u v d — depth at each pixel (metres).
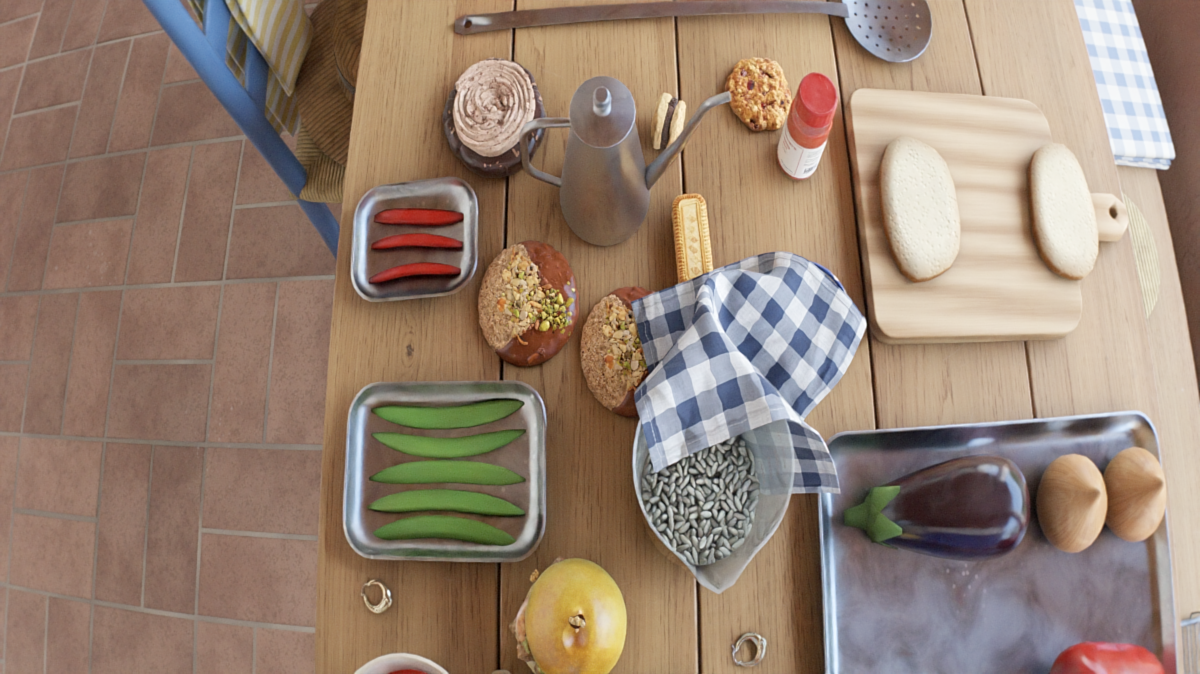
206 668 1.340
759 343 0.681
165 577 1.384
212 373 1.499
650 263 0.744
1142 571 0.654
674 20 0.847
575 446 0.699
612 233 0.732
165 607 1.369
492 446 0.692
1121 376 0.713
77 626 1.349
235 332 1.520
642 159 0.706
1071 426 0.686
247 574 1.391
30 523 1.404
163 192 1.609
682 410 0.563
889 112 0.766
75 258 1.570
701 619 0.660
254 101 0.979
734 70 0.792
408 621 0.659
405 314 0.733
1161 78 1.568
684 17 0.819
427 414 0.698
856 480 0.685
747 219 0.757
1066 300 0.712
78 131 1.663
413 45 0.813
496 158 0.754
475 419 0.698
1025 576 0.658
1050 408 0.705
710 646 0.653
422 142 0.781
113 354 1.509
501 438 0.694
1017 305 0.711
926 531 0.623
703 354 0.569
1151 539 0.660
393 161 0.776
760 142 0.779
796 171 0.748
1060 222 0.720
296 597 1.381
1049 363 0.717
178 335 1.518
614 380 0.700
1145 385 0.710
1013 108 0.770
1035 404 0.707
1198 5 1.390
